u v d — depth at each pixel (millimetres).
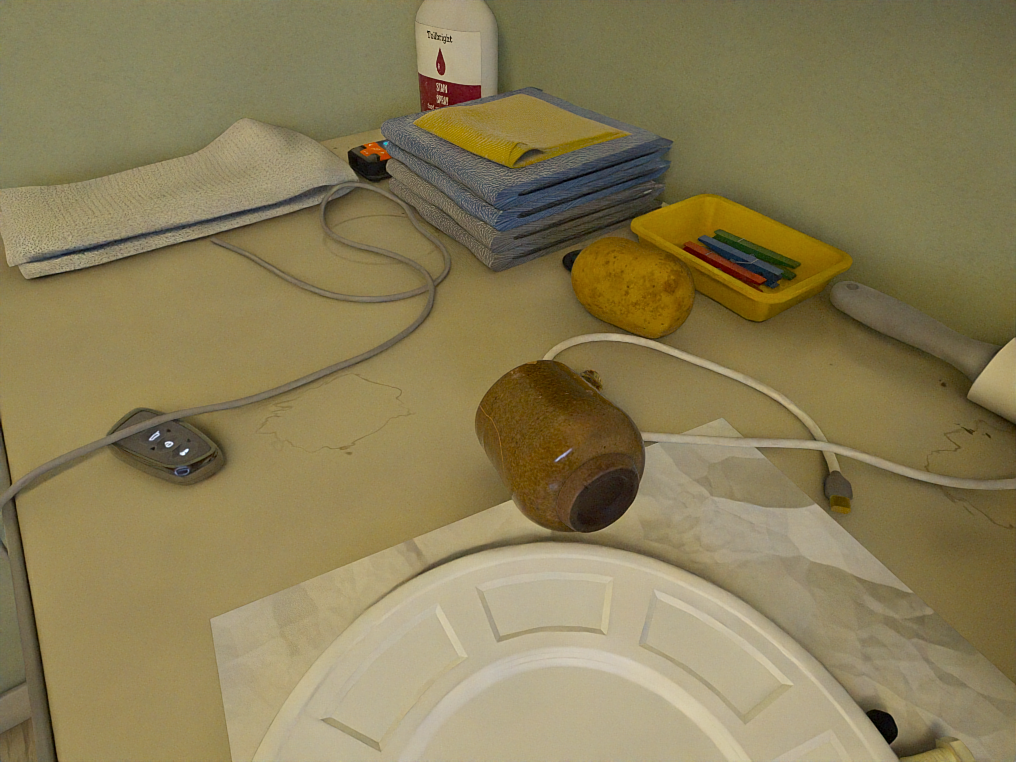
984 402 436
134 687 302
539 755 273
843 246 562
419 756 273
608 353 495
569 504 321
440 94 785
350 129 877
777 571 351
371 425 433
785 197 590
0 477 395
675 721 284
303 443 420
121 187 636
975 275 487
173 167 669
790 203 588
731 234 604
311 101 827
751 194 618
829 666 312
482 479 398
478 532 368
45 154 699
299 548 359
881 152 509
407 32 851
